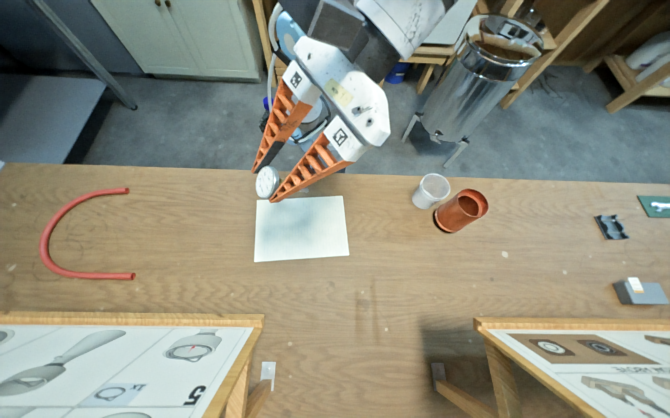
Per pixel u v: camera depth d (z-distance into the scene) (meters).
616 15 1.902
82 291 0.537
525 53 1.017
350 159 0.235
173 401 0.205
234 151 1.746
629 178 1.804
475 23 1.089
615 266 0.614
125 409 0.195
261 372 0.489
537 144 1.897
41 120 1.495
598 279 0.599
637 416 0.203
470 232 0.634
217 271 0.566
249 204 0.638
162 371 0.242
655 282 0.602
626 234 0.639
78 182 0.642
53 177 0.645
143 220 0.608
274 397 0.476
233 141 1.780
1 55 2.029
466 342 0.530
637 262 0.621
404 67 1.950
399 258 0.598
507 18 1.106
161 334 0.311
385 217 0.641
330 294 0.557
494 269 0.597
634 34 2.031
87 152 1.688
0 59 2.010
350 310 0.545
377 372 0.500
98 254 0.570
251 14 1.696
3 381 0.222
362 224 0.630
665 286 0.599
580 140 1.933
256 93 1.983
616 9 1.864
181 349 0.280
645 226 0.664
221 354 0.272
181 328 0.328
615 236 0.645
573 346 0.310
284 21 0.330
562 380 0.245
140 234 0.594
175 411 0.195
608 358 0.286
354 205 0.651
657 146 1.944
